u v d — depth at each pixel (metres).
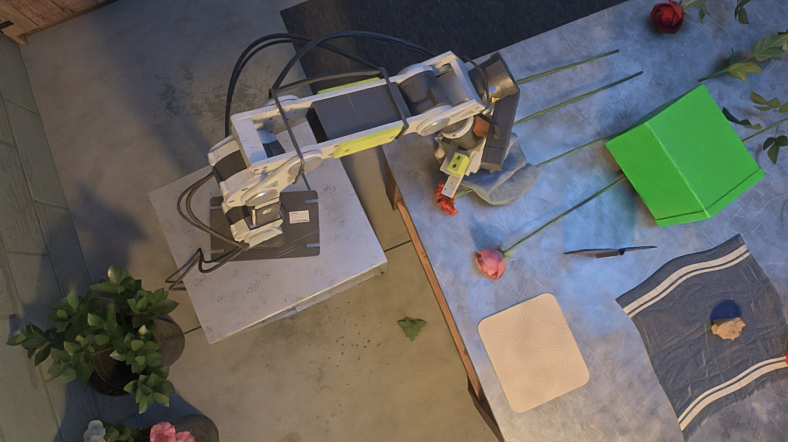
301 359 1.786
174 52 1.947
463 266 0.937
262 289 0.955
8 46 1.872
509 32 1.956
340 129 0.571
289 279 0.957
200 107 1.916
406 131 0.637
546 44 0.999
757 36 1.003
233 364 1.783
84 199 1.866
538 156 0.967
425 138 0.971
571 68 0.992
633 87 0.987
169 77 1.933
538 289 0.931
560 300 0.929
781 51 0.926
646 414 0.900
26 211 1.608
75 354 1.343
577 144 0.970
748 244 0.943
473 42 1.950
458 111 0.625
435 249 0.941
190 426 1.570
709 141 0.826
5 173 1.577
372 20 1.962
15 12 1.741
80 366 1.301
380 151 1.892
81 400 1.507
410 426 1.755
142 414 1.758
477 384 1.563
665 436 0.895
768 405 0.902
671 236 0.945
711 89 0.986
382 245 1.843
